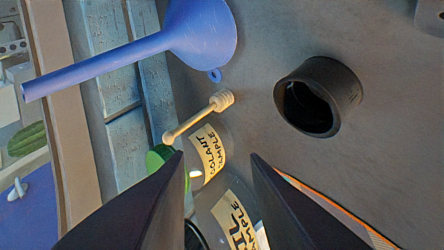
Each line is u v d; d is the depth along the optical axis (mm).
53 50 390
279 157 301
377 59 217
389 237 250
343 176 257
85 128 410
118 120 370
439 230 229
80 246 60
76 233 63
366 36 219
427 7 187
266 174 91
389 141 227
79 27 370
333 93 201
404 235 243
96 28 359
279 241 83
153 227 67
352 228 265
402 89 213
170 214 84
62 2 404
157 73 418
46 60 383
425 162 219
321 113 234
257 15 288
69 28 401
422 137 215
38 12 381
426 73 204
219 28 305
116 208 71
